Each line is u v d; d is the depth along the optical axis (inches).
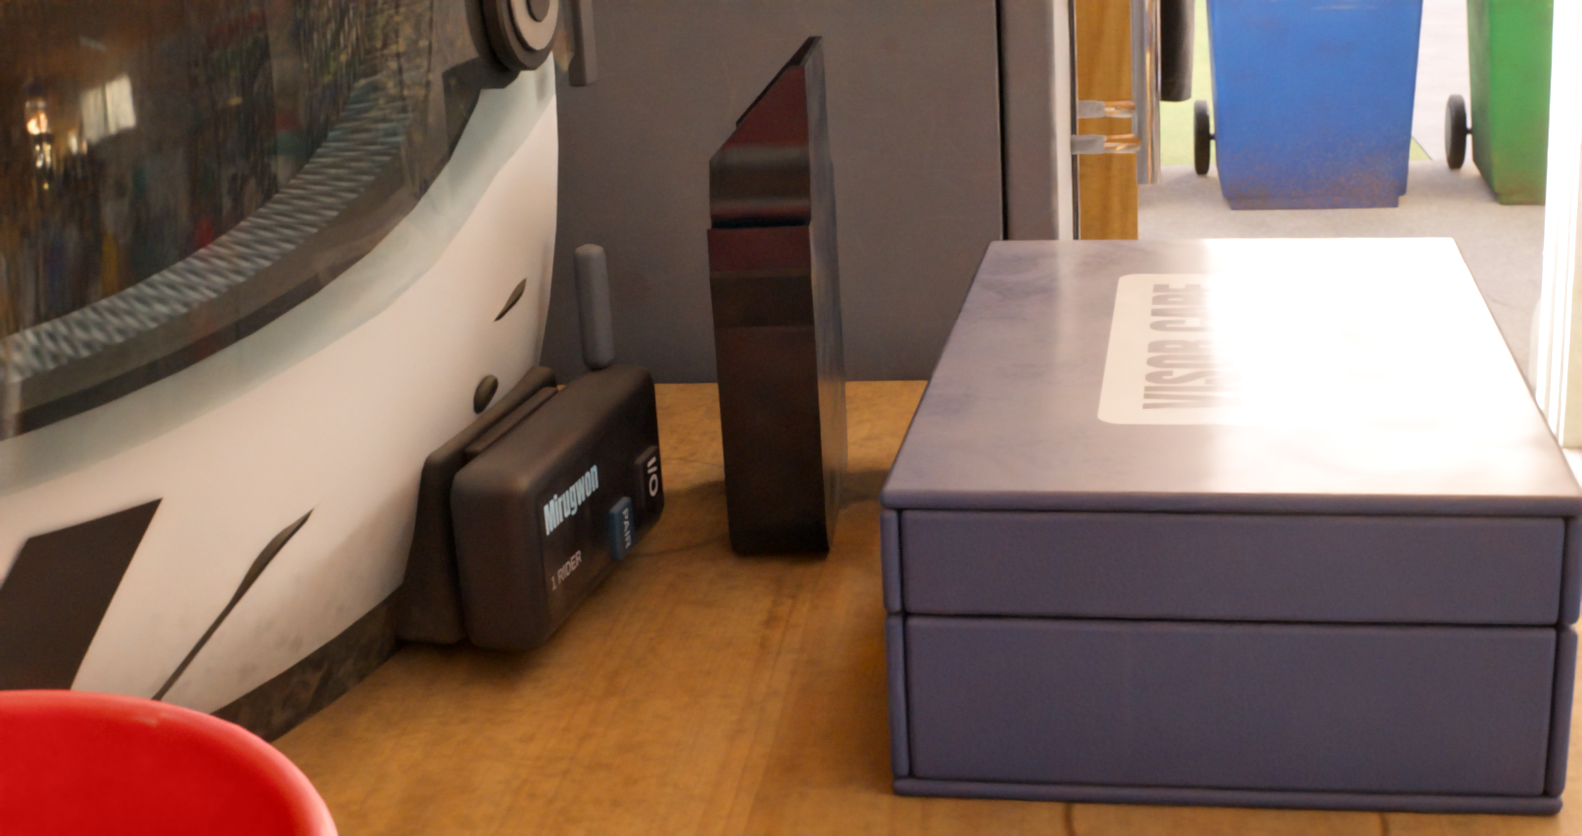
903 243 26.13
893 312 26.45
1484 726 14.21
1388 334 17.58
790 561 20.01
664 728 16.65
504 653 18.25
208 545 14.97
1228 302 18.88
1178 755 14.73
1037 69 25.27
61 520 13.98
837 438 21.27
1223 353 17.31
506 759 16.25
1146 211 191.99
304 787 7.99
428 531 17.62
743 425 19.41
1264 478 14.31
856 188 25.99
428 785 15.88
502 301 18.42
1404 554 13.92
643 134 26.14
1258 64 184.80
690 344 26.97
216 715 15.83
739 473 19.56
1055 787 15.04
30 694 9.01
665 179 26.30
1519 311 152.27
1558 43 117.64
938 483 14.61
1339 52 183.23
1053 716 14.82
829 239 20.96
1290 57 184.10
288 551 15.78
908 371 26.67
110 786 8.89
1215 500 14.07
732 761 16.02
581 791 15.67
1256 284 19.45
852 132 25.76
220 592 15.23
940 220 25.97
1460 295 18.68
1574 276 119.06
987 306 19.21
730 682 17.42
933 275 26.21
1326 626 14.25
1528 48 181.02
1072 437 15.41
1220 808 14.84
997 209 25.82
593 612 19.05
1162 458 14.84
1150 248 21.07
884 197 25.98
